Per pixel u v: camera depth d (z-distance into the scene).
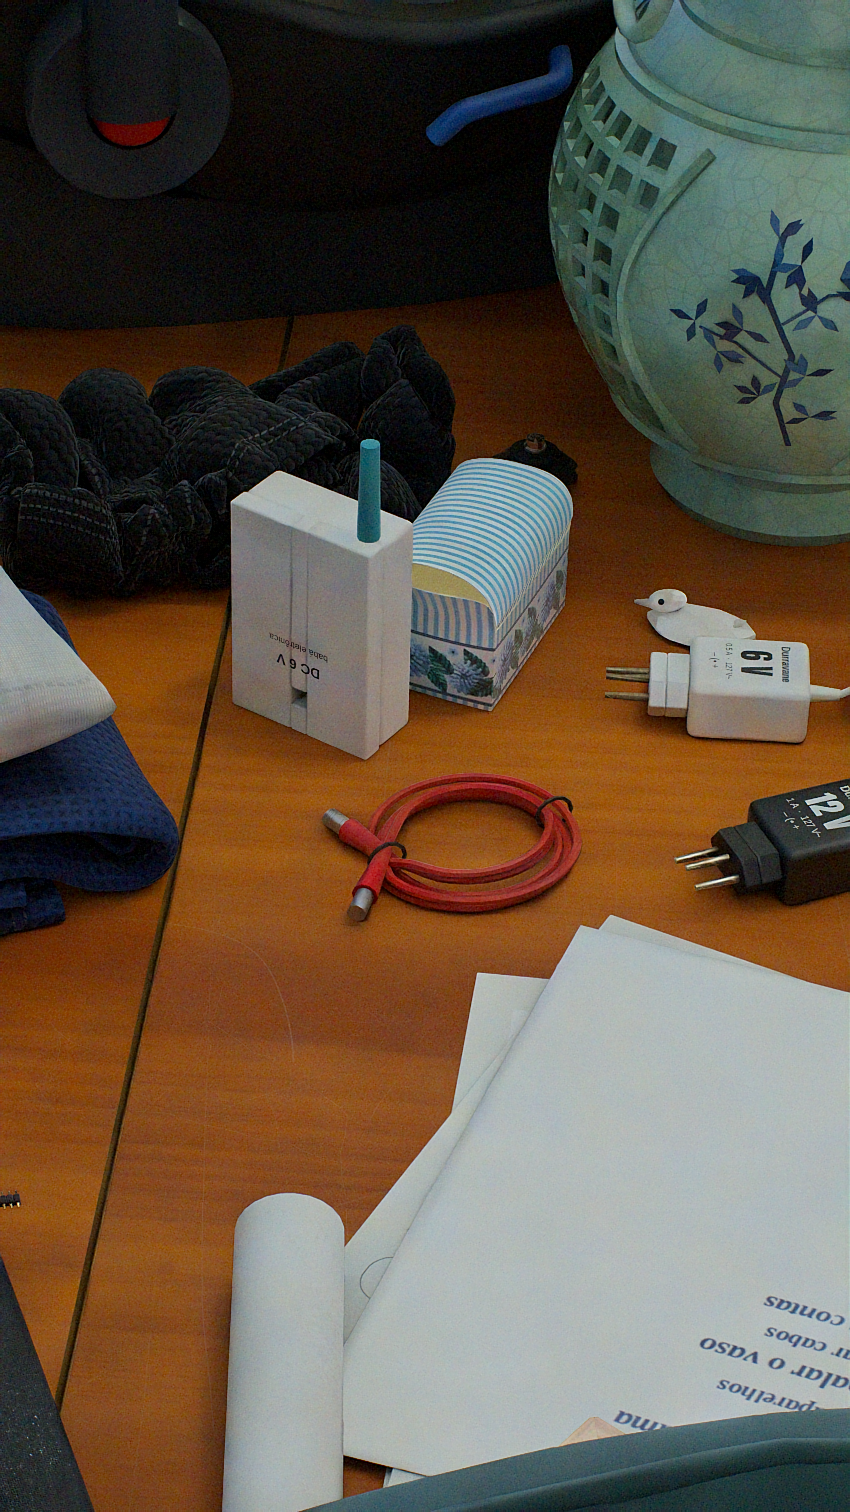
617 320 1.567
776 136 1.507
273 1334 1.188
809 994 1.390
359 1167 1.315
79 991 1.392
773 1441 0.562
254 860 1.461
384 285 1.828
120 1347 1.238
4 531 1.583
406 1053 1.367
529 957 1.416
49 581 1.597
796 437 1.577
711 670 1.531
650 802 1.500
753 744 1.536
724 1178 1.304
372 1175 1.312
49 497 1.560
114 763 1.442
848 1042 1.367
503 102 1.688
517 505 1.560
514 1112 1.332
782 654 1.542
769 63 1.517
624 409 1.652
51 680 1.379
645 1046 1.364
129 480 1.624
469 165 1.755
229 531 1.595
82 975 1.399
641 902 1.446
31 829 1.391
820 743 1.538
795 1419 0.572
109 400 1.616
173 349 1.796
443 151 1.737
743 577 1.641
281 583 1.494
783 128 1.512
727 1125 1.328
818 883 1.442
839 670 1.583
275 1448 1.148
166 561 1.598
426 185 1.764
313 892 1.445
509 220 1.822
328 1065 1.360
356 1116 1.337
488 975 1.402
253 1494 1.135
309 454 1.603
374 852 1.446
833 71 1.511
